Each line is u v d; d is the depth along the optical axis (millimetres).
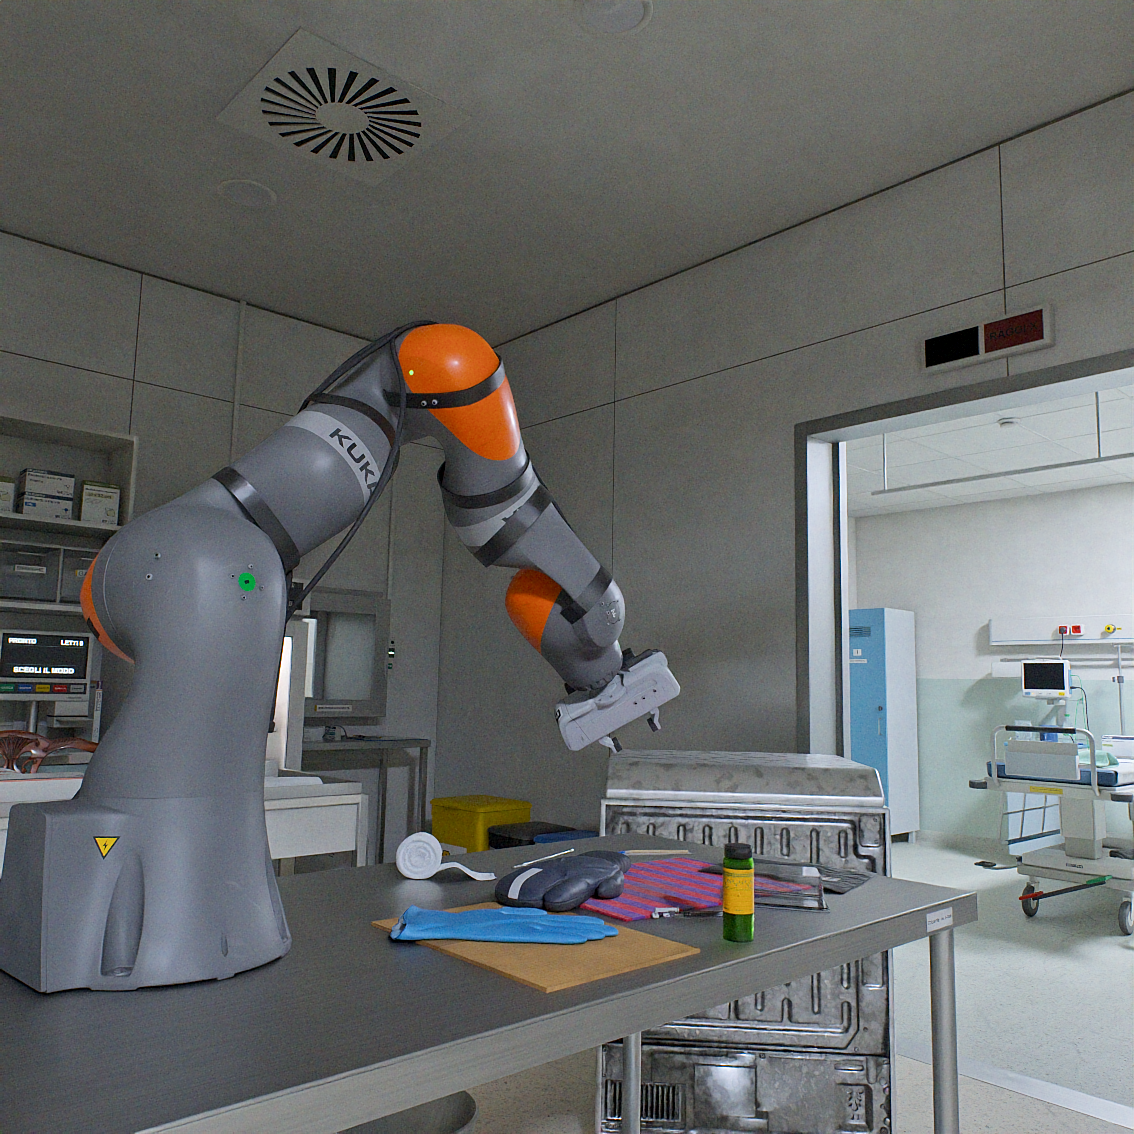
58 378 4019
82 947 819
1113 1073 2977
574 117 3061
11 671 3519
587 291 4401
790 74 2825
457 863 1345
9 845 870
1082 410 5061
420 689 5124
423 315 4730
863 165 3302
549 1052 777
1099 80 2821
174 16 2635
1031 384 2980
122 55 2805
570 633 1335
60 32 2711
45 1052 678
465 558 5135
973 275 3164
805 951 1027
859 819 2462
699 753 2972
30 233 3946
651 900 1192
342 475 1048
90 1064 658
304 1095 633
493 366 1172
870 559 8152
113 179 3504
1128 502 6704
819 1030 2397
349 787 2243
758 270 3841
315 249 4035
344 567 4869
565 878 1186
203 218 3785
